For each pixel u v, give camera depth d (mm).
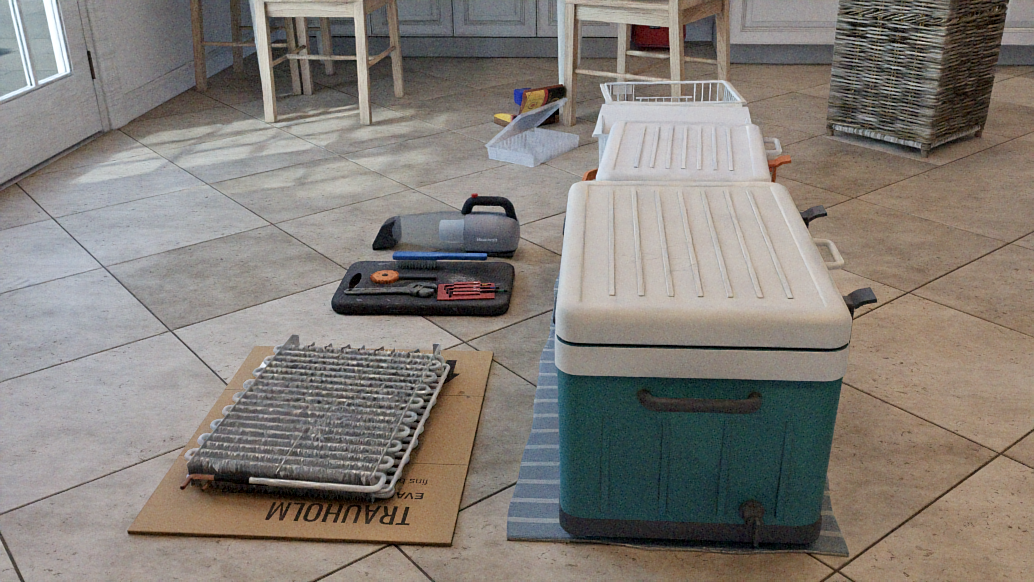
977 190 2857
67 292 2320
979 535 1463
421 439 1709
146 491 1600
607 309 1299
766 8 4303
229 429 1673
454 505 1538
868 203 2774
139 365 1988
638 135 2146
